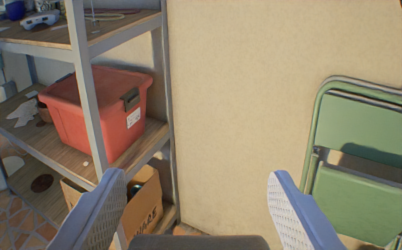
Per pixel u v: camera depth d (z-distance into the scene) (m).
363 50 0.767
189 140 1.252
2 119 1.335
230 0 0.914
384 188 0.649
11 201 1.601
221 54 1.011
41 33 0.884
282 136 1.020
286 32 0.866
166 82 1.138
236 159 1.166
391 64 0.738
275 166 1.086
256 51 0.942
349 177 0.691
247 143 1.108
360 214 0.791
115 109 0.929
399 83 0.745
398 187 0.652
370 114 0.780
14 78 1.918
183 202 1.444
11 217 1.492
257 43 0.929
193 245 0.055
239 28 0.939
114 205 0.151
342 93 0.828
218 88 1.074
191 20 1.014
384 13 0.696
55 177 1.647
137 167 1.057
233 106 1.073
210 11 0.964
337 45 0.802
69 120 1.017
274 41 0.898
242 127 1.091
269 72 0.949
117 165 1.024
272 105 0.992
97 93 1.012
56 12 0.997
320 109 0.852
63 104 0.949
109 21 0.928
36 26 1.008
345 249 0.101
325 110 0.845
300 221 0.121
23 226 1.444
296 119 0.967
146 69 1.212
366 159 0.889
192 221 1.471
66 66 1.498
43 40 0.794
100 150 0.850
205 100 1.125
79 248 0.101
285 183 0.155
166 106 1.231
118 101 0.943
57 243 0.101
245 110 1.055
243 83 1.015
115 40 0.826
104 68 1.210
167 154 1.358
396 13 0.679
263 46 0.923
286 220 0.138
